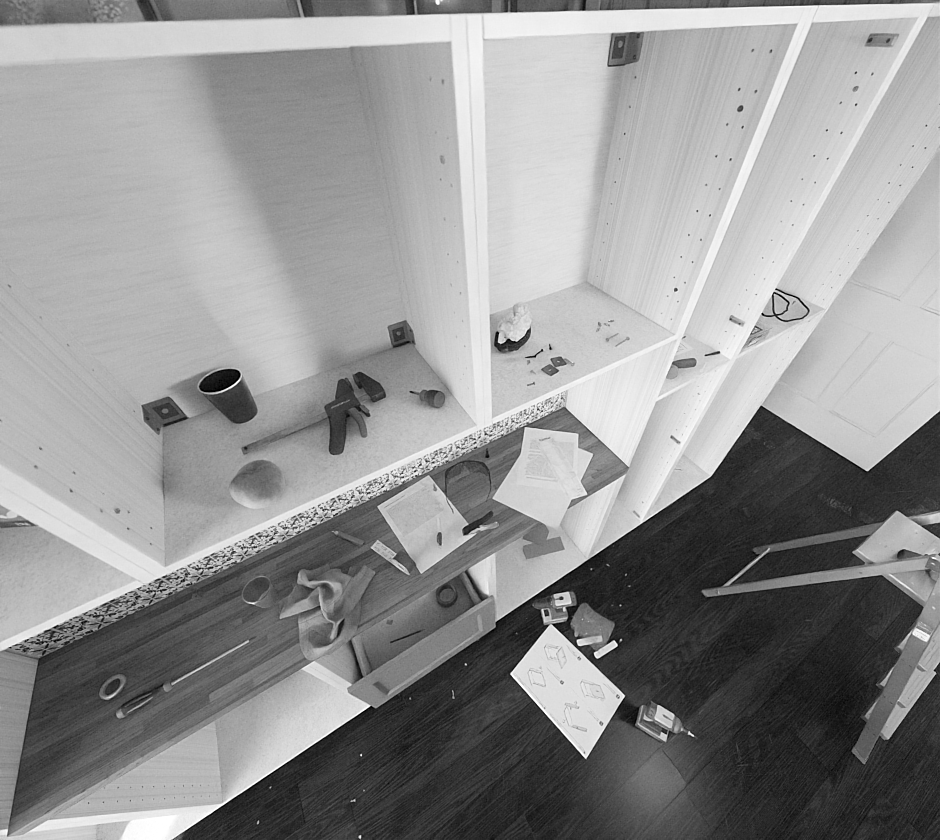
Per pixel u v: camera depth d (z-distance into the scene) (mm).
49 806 827
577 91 822
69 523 475
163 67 513
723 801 1461
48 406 505
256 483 618
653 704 1494
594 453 1466
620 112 889
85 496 497
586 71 806
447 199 515
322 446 758
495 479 1392
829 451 2601
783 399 2744
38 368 518
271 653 1022
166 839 1350
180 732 911
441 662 1700
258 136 603
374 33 346
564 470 1412
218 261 676
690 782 1499
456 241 541
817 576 1425
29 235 542
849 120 855
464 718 1648
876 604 1932
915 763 1524
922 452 2581
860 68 811
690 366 1273
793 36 596
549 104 808
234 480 618
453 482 1386
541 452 1473
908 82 1133
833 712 1640
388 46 490
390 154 622
